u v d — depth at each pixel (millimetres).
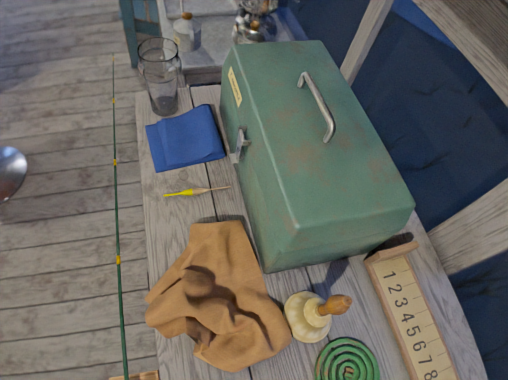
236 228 534
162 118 702
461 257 512
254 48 569
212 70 981
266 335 463
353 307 509
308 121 480
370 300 517
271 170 440
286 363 459
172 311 409
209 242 502
